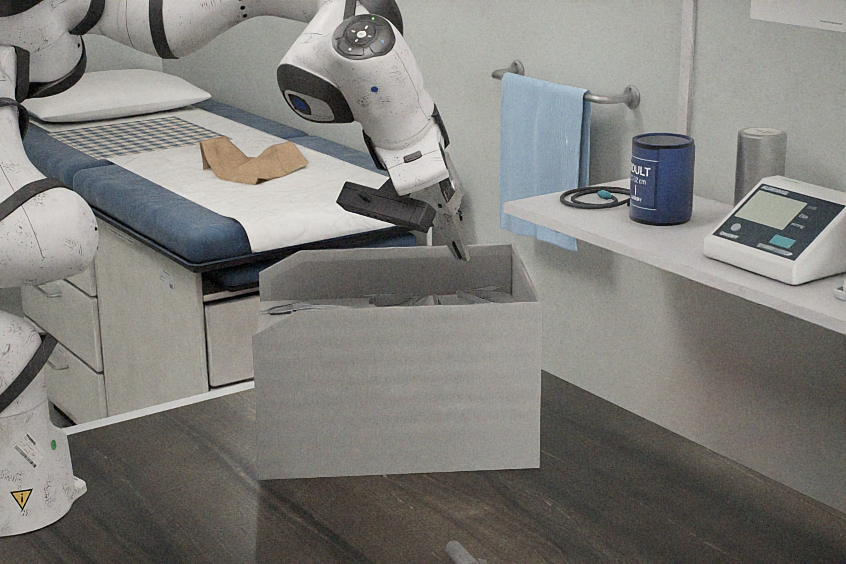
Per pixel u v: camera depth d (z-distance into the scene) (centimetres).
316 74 162.8
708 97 258.5
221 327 305.5
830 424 248.5
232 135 374.9
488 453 179.3
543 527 165.6
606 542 162.0
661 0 264.0
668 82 266.4
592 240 241.1
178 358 316.7
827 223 214.6
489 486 175.7
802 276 212.5
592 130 287.2
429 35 329.2
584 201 260.3
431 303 195.0
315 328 172.5
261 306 194.7
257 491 175.2
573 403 199.8
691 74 260.3
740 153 237.4
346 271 196.3
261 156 335.7
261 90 404.3
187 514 169.7
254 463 182.7
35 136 376.8
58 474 169.6
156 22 171.4
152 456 185.1
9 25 171.4
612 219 248.7
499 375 176.1
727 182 258.5
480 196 324.1
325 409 175.8
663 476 177.8
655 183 242.3
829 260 215.0
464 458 179.3
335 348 173.5
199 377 308.7
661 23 265.1
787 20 239.8
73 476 173.4
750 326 260.3
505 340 174.8
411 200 167.5
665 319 279.3
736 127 254.1
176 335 315.2
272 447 176.9
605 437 189.0
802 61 238.8
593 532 164.3
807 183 226.0
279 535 164.5
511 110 294.8
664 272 277.1
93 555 160.6
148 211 307.6
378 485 176.3
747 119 251.6
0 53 173.3
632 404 292.6
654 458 182.7
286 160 336.4
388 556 159.6
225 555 160.2
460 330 173.9
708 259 226.2
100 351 358.0
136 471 180.9
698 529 164.7
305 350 173.3
